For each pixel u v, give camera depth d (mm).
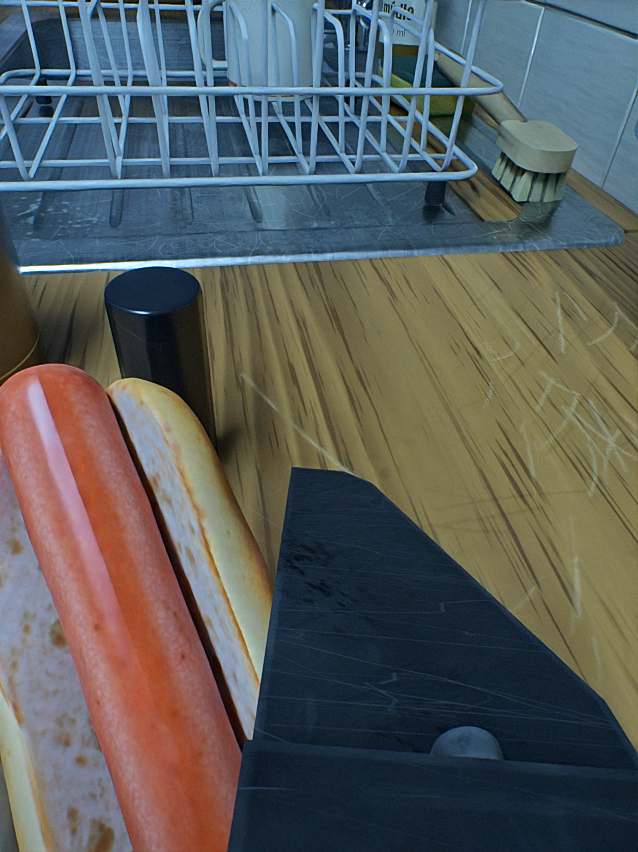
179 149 467
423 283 323
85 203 386
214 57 892
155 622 89
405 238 359
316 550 82
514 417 244
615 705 158
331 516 93
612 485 218
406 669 60
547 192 409
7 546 97
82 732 96
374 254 343
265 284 314
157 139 489
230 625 94
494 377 263
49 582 90
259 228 374
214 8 530
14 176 416
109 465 94
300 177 371
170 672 87
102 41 852
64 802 88
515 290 322
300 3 459
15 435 91
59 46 839
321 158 411
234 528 99
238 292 307
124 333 164
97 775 95
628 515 208
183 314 164
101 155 455
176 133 495
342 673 59
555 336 290
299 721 52
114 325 165
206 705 89
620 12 412
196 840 80
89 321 280
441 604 72
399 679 59
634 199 416
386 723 53
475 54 617
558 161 389
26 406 91
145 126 511
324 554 81
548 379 264
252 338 276
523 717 55
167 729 84
